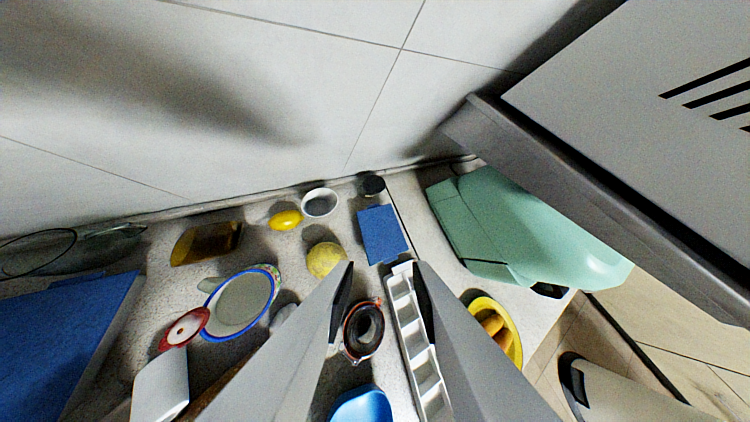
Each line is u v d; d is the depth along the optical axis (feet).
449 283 1.382
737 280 0.411
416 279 0.244
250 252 1.177
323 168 1.301
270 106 0.594
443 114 1.071
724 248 0.413
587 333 3.466
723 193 0.407
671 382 3.018
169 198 0.992
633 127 0.507
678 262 0.434
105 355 0.784
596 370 2.815
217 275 1.058
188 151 0.677
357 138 1.016
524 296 1.472
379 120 0.903
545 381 2.792
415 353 1.018
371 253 1.245
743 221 0.392
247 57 0.429
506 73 0.858
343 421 0.824
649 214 0.515
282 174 1.169
